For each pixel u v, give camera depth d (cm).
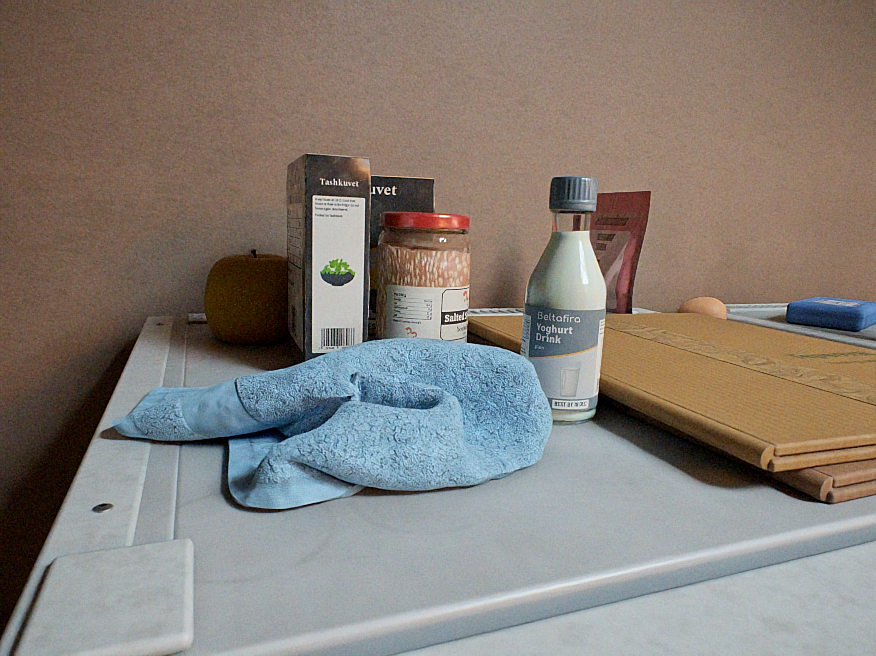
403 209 60.5
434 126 80.7
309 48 73.2
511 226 87.7
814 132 106.1
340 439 24.8
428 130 80.5
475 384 30.9
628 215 71.1
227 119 71.3
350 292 43.8
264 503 24.1
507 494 26.9
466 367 31.0
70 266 68.2
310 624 17.8
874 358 48.1
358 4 74.4
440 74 79.7
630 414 38.5
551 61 85.2
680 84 93.9
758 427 29.7
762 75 99.5
